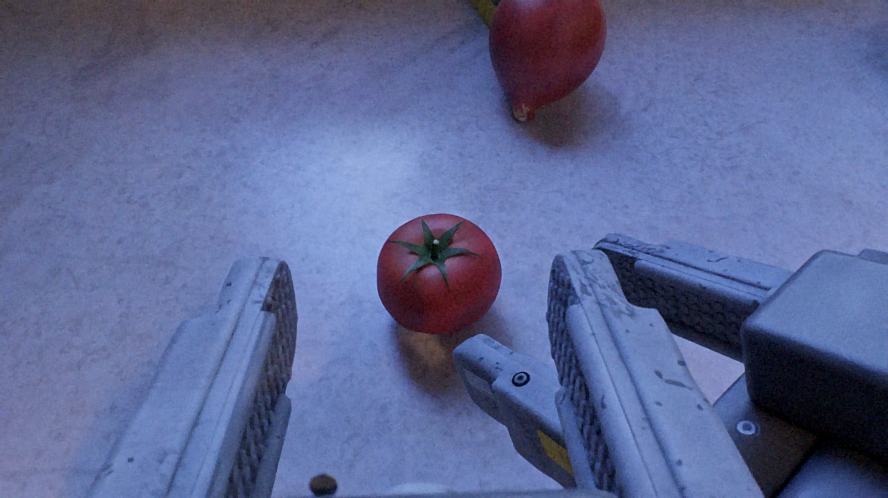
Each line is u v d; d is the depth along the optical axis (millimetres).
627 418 90
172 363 100
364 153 360
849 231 321
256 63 413
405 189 343
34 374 279
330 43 425
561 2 329
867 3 444
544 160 355
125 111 386
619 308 112
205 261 316
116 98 394
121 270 313
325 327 292
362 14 445
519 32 335
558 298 130
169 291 305
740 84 393
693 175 346
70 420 266
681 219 327
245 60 415
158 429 88
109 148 366
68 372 280
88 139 371
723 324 182
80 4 459
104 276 311
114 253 320
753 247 316
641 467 83
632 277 205
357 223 329
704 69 402
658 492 79
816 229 322
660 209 332
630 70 402
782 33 424
